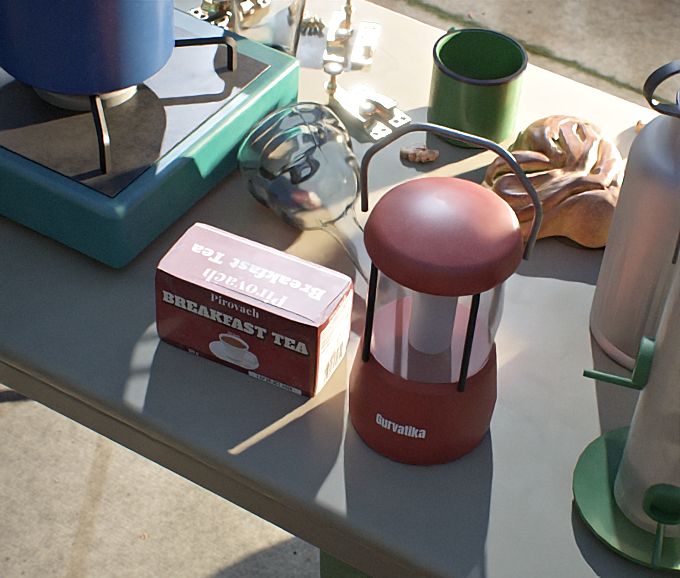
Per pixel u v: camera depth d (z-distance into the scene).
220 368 1.153
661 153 1.079
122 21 1.171
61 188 1.181
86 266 1.225
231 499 1.119
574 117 1.355
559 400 1.158
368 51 1.474
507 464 1.106
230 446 1.097
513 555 1.045
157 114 1.256
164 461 1.136
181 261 1.125
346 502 1.067
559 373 1.179
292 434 1.110
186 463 1.122
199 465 1.115
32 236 1.246
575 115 1.435
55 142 1.217
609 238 1.159
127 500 1.954
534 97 1.451
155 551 1.898
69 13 1.151
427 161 1.364
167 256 1.129
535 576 1.034
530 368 1.180
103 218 1.170
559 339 1.207
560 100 1.451
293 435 1.109
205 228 1.154
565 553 1.051
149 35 1.201
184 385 1.137
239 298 1.101
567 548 1.054
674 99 2.720
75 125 1.235
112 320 1.182
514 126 1.399
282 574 1.888
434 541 1.048
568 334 1.212
